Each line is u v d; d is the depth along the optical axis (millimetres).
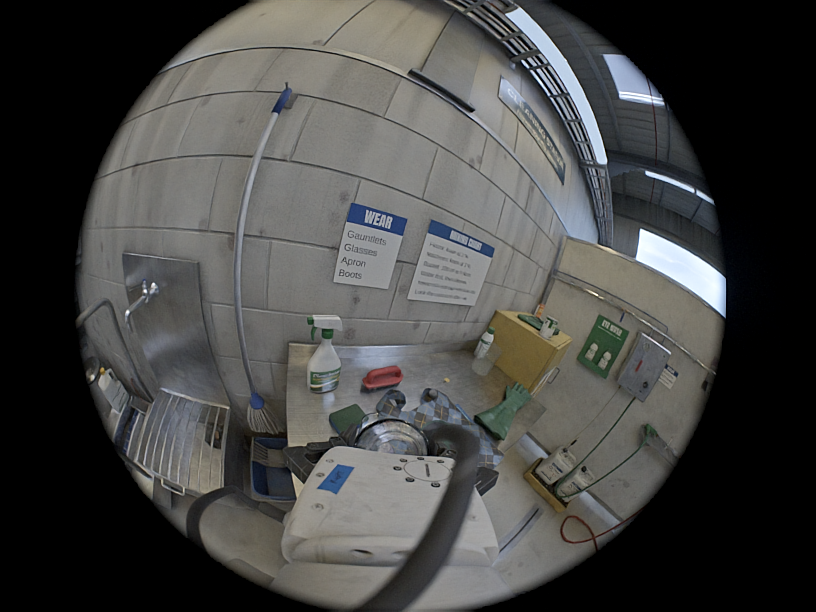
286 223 450
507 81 458
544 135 704
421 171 553
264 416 535
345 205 505
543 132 692
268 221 423
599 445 502
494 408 572
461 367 847
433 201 616
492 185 695
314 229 494
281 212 431
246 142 289
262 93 226
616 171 1551
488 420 513
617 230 2777
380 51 273
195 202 276
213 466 284
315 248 517
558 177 918
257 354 542
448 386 692
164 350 303
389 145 475
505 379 809
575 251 1082
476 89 458
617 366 638
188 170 216
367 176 494
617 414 492
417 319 795
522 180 763
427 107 450
